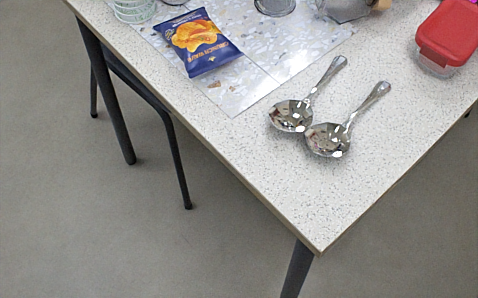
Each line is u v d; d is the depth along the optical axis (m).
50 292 1.312
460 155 1.587
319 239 0.624
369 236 1.425
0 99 1.701
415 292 1.326
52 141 1.600
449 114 0.741
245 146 0.702
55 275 1.341
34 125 1.636
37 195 1.485
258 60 0.794
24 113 1.665
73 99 1.701
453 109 0.746
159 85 0.764
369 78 0.778
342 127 0.714
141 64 0.789
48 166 1.545
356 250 1.400
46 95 1.711
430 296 1.318
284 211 0.646
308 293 1.329
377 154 0.697
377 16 0.864
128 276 1.348
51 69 1.782
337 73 0.783
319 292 1.330
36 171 1.534
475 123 1.665
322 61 0.797
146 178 1.527
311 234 0.628
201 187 1.512
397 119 0.733
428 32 0.753
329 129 0.715
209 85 0.763
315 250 0.623
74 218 1.445
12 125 1.636
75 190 1.498
